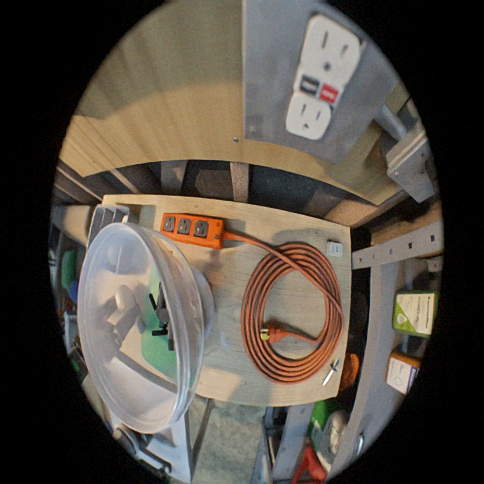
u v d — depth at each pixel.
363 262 0.261
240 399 0.237
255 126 0.096
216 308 0.277
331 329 0.260
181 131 0.154
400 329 0.147
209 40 0.064
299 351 0.260
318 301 0.281
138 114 0.117
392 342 0.168
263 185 0.434
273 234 0.309
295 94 0.067
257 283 0.281
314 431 0.373
